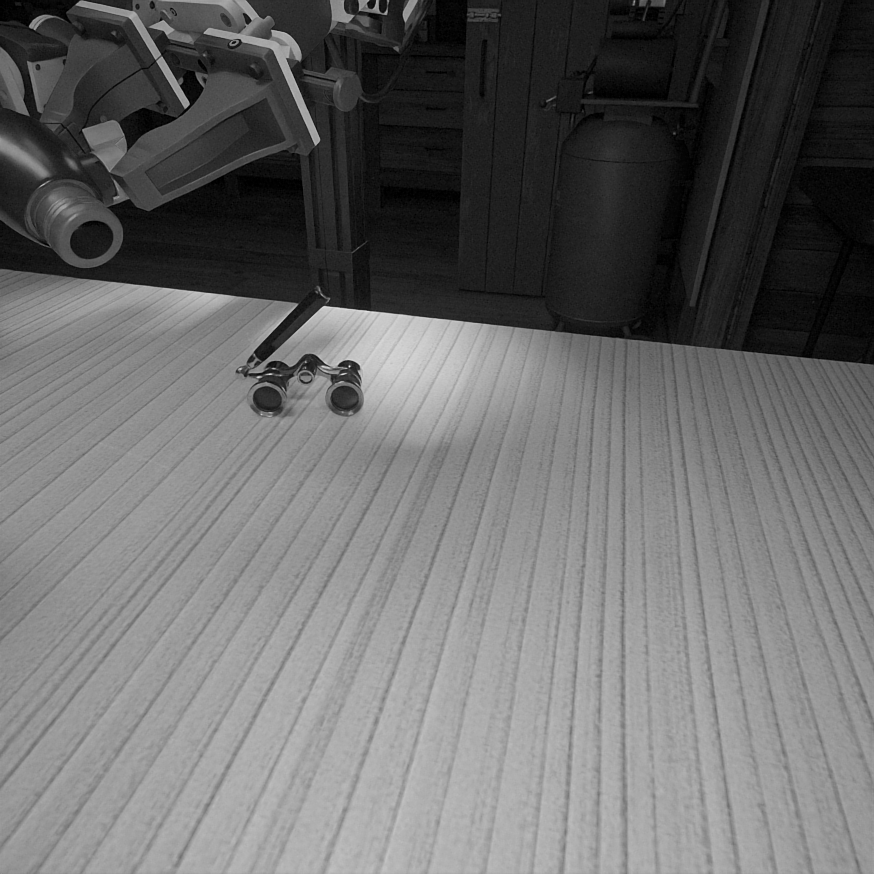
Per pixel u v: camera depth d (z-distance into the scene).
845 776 0.300
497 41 2.539
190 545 0.418
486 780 0.294
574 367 0.640
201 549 0.415
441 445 0.520
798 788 0.294
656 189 2.060
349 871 0.263
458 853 0.269
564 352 0.668
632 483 0.482
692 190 2.432
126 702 0.324
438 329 0.712
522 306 2.937
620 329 2.304
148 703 0.324
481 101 2.653
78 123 0.311
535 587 0.392
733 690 0.335
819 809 0.287
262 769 0.296
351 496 0.463
